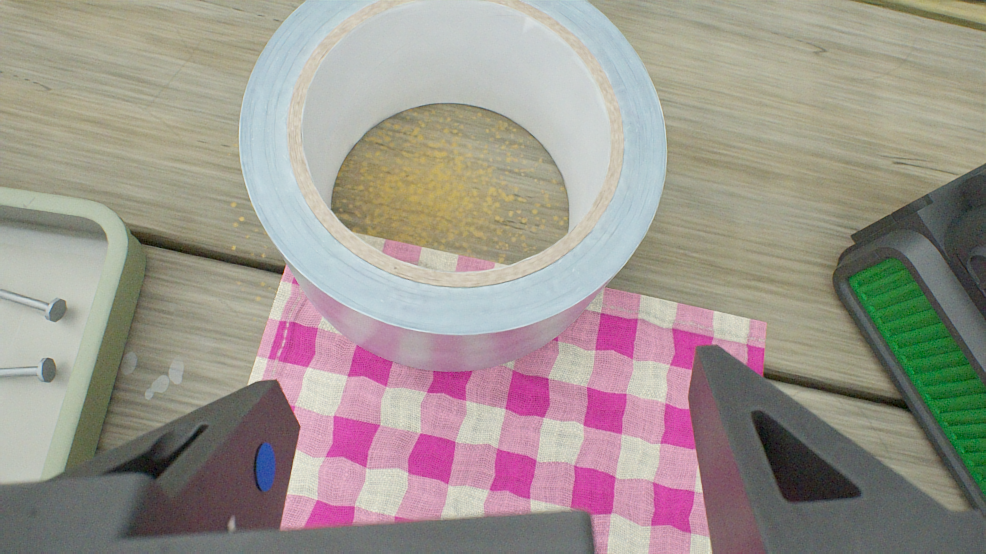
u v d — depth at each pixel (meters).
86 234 0.197
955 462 0.203
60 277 0.197
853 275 0.211
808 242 0.226
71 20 0.222
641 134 0.172
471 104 0.226
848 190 0.233
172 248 0.218
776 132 0.236
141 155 0.213
